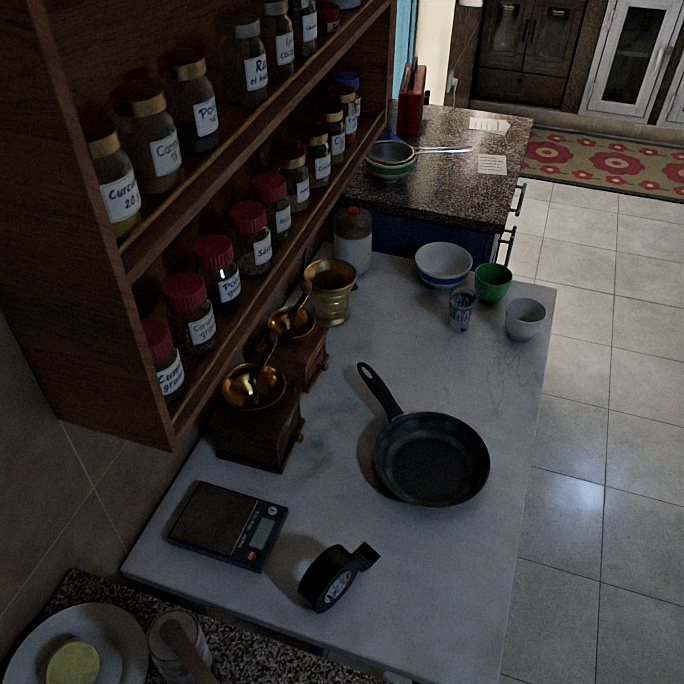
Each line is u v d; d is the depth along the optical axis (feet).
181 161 2.137
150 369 2.084
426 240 5.218
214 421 3.513
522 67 11.880
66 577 2.801
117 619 2.615
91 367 2.155
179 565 3.258
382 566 3.258
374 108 4.289
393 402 3.870
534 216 10.093
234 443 3.602
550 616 5.536
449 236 5.119
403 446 3.789
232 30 2.407
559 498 6.387
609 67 11.345
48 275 1.882
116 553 3.214
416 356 4.351
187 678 2.231
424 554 3.306
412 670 2.898
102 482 2.938
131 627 2.590
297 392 3.669
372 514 3.474
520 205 5.580
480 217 4.883
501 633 3.019
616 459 6.732
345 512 3.482
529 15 11.251
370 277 4.976
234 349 2.726
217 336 2.782
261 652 2.576
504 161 5.514
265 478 3.638
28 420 2.355
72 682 2.405
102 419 2.381
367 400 4.064
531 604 5.611
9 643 2.550
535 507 6.312
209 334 2.642
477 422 3.938
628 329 8.196
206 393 2.549
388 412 3.833
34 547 2.563
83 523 2.864
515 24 11.765
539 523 6.185
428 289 4.873
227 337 2.660
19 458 2.355
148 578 3.209
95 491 2.898
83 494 2.811
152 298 2.939
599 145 11.808
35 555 2.581
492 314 4.667
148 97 1.925
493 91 12.337
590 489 6.465
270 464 3.643
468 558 3.291
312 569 2.935
